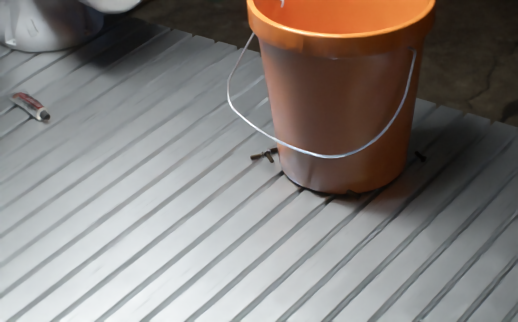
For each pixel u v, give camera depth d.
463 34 4.193
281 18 2.019
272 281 1.815
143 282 1.825
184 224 1.936
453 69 4.002
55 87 2.295
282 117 1.948
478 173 2.042
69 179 2.048
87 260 1.873
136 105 2.231
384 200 1.968
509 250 1.852
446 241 1.879
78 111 2.222
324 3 2.046
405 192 1.984
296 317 1.748
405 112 1.939
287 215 1.945
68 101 2.251
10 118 2.211
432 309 1.752
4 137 2.161
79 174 2.058
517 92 3.874
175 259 1.873
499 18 4.281
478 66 4.013
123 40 2.446
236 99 2.235
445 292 1.796
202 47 2.398
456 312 1.743
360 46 1.812
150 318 1.771
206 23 4.318
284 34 1.832
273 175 2.036
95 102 2.245
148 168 2.065
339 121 1.897
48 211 1.976
